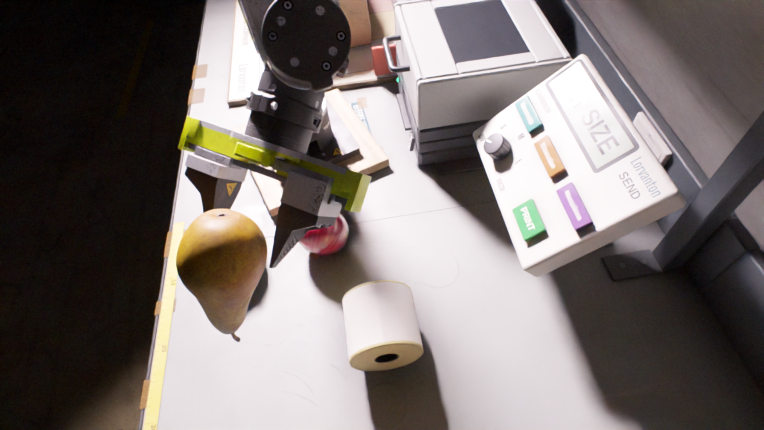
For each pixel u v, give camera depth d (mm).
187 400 570
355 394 561
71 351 1527
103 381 1461
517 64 638
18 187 1982
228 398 568
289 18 317
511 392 551
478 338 592
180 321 633
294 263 675
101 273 1699
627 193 473
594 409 534
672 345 572
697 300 604
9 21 2804
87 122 2205
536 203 543
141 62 2464
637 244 658
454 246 675
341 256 677
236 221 372
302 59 322
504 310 612
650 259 639
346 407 553
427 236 688
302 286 652
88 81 2396
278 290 651
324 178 372
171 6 2788
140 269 1698
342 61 328
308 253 684
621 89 711
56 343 1547
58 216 1873
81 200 1916
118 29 2673
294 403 559
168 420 557
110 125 2182
